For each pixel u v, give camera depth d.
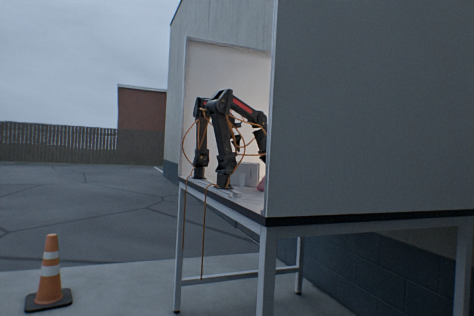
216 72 2.255
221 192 1.392
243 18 4.645
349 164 1.082
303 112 1.007
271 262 0.992
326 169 1.046
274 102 0.966
